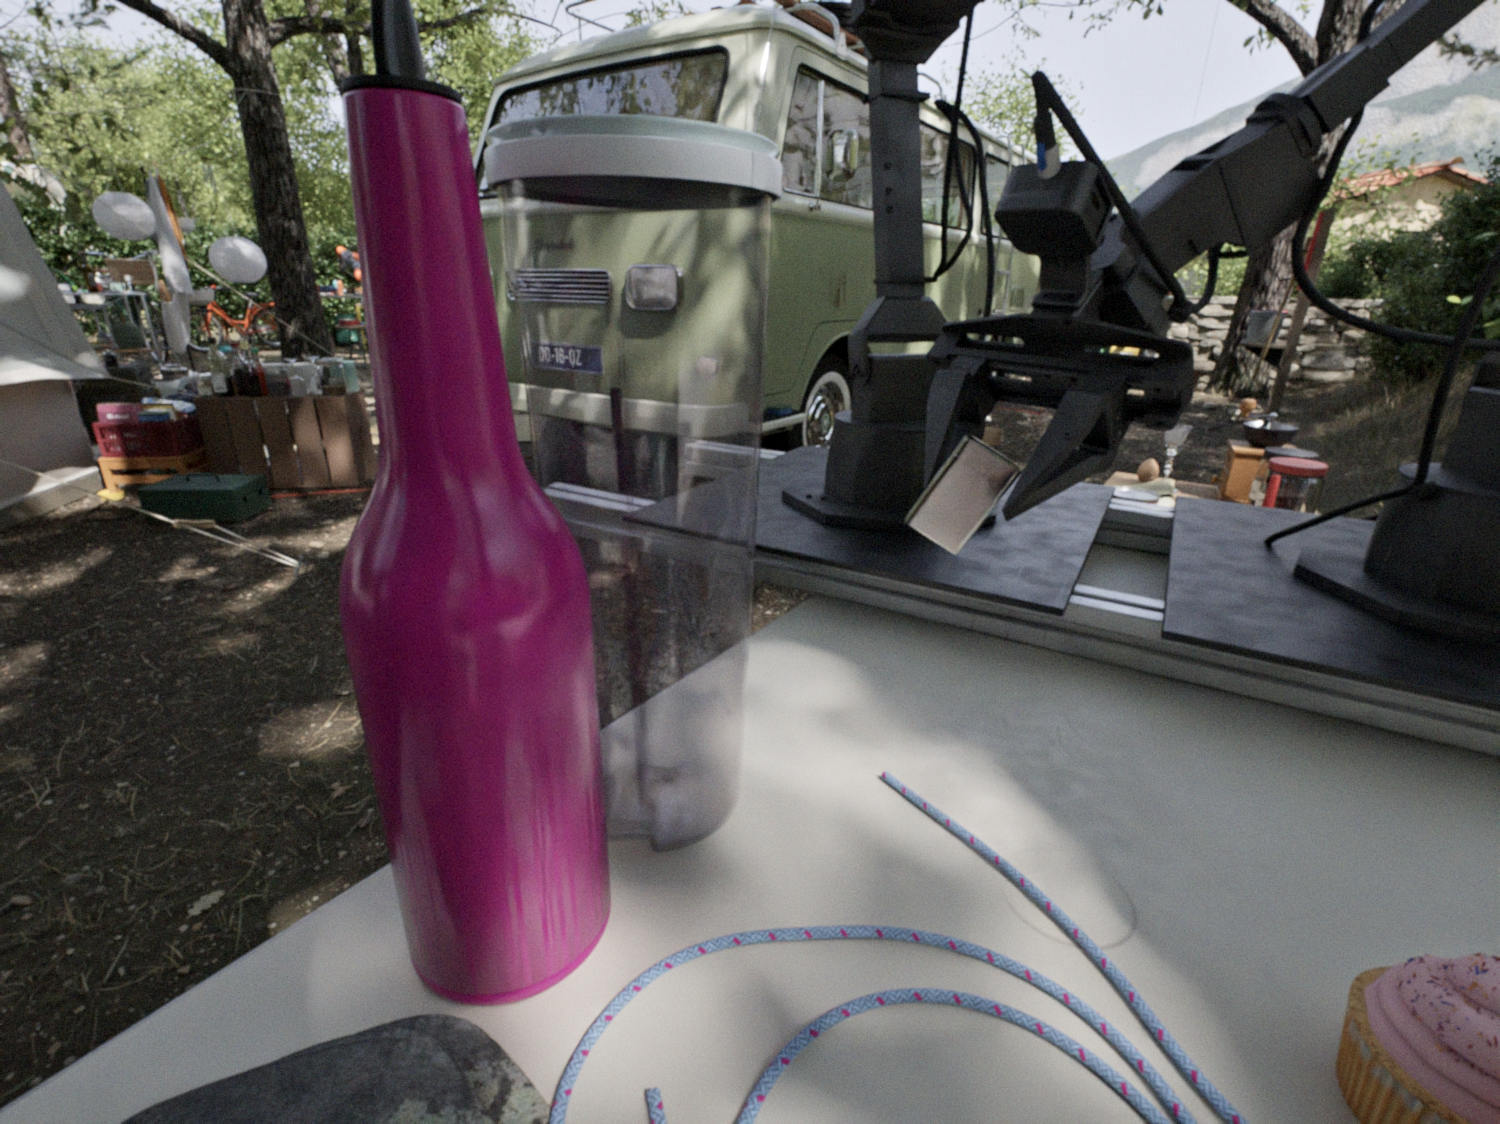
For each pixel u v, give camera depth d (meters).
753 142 0.230
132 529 2.790
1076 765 0.394
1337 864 0.329
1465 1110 0.198
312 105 12.311
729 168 0.223
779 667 0.490
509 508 0.210
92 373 3.088
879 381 0.646
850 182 3.366
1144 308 0.414
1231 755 0.405
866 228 3.230
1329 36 5.994
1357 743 0.418
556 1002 0.259
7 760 1.449
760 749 0.403
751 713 0.437
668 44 2.684
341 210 13.261
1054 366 0.410
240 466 3.465
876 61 0.618
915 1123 0.223
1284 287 6.644
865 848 0.333
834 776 0.382
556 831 0.240
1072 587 0.512
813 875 0.317
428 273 0.186
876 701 0.452
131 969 1.016
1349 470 3.764
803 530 0.621
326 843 1.257
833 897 0.306
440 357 0.193
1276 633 0.448
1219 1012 0.260
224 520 2.887
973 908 0.302
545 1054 0.241
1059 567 0.549
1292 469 1.223
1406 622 0.462
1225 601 0.493
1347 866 0.328
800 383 3.068
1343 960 0.281
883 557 0.562
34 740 1.517
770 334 2.793
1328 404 6.093
